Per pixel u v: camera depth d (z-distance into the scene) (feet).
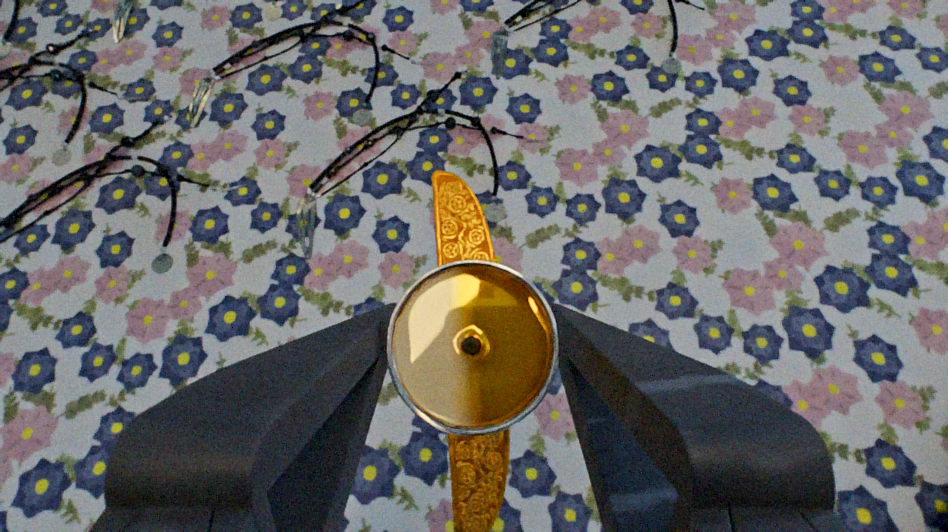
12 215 1.217
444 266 0.423
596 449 0.359
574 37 1.327
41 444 1.026
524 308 0.423
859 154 1.155
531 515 0.928
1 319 1.130
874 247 1.074
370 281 1.112
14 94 1.365
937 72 1.222
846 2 1.315
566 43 1.321
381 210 1.174
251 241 1.165
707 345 1.020
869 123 1.182
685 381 0.287
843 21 1.293
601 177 1.172
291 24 1.401
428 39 1.353
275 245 1.158
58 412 1.048
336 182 1.209
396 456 0.978
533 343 0.418
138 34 1.419
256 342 1.077
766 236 1.097
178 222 1.194
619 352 0.335
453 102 1.274
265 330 1.085
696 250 1.094
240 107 1.307
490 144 1.208
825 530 0.218
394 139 1.244
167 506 0.223
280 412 0.247
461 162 1.209
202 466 0.222
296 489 0.335
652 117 1.223
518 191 1.172
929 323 1.011
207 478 0.221
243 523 0.218
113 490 0.222
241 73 1.348
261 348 1.072
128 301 1.128
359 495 0.957
